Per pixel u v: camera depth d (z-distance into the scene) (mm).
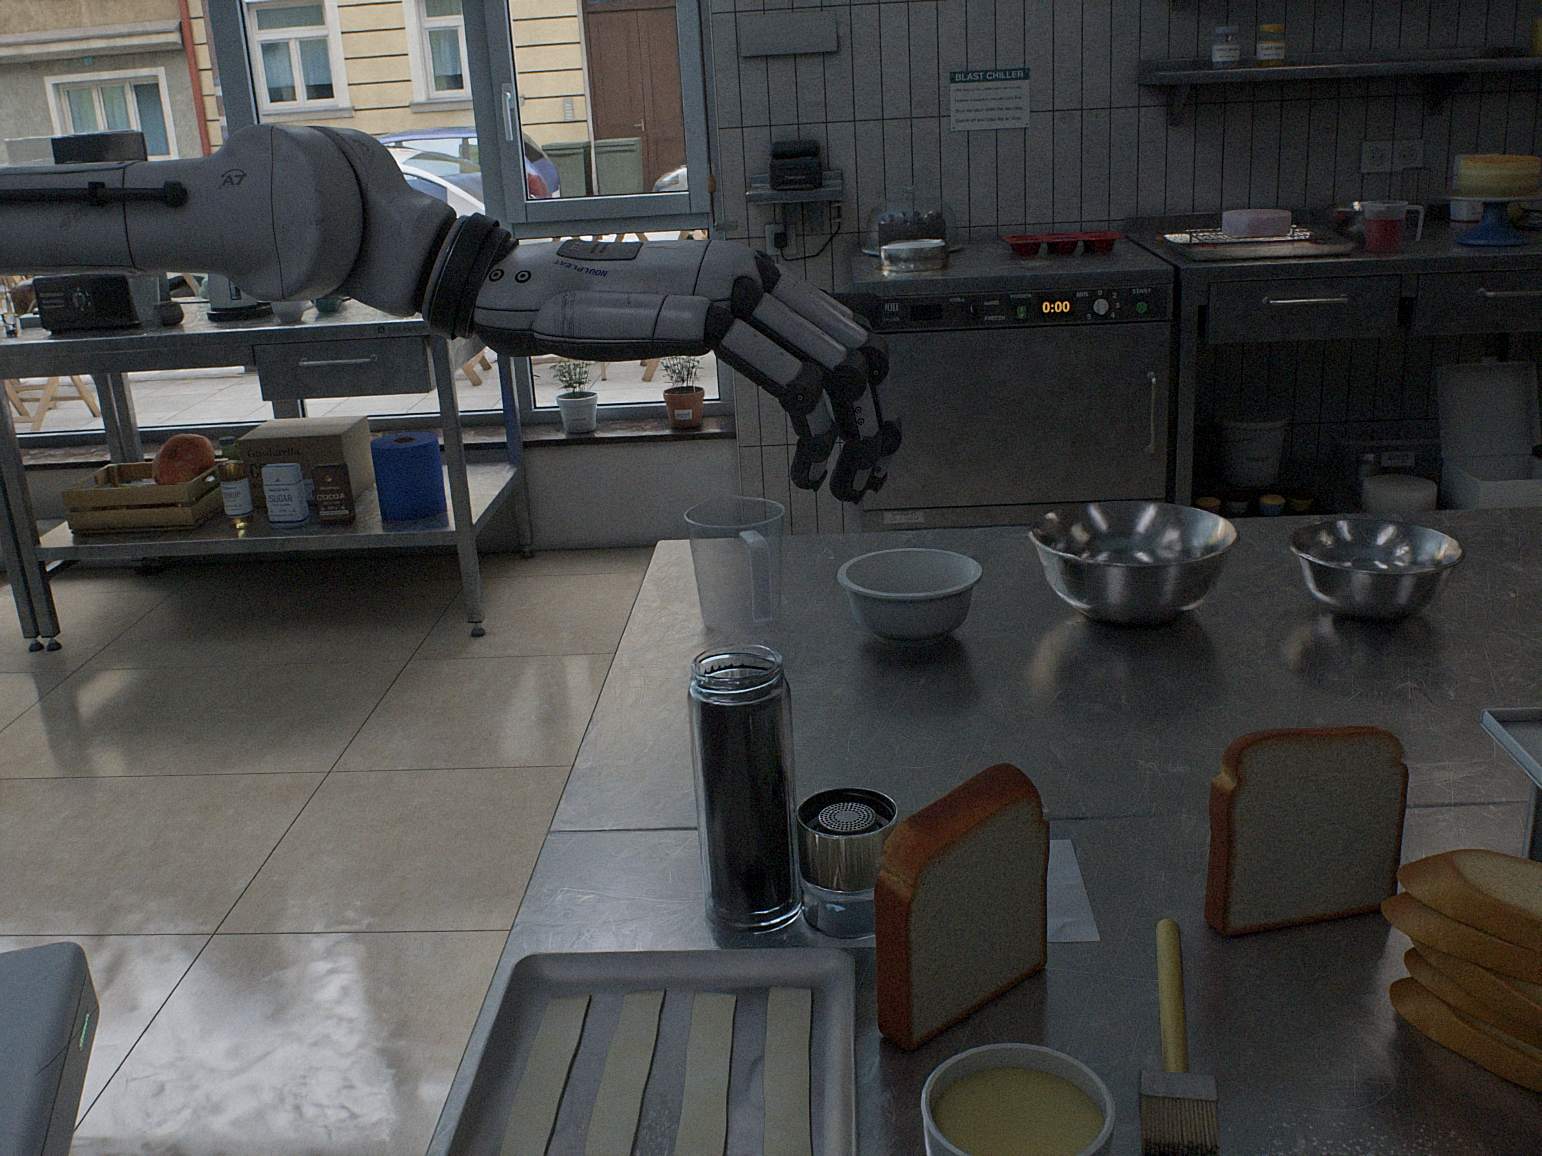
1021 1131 711
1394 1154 704
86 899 2635
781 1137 734
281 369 3591
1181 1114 727
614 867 1014
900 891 777
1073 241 3624
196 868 2725
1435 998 790
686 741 1201
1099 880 962
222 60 4241
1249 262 3326
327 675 3610
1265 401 4118
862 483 745
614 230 4356
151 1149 1983
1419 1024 793
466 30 4184
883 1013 810
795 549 1665
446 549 4500
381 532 3728
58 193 688
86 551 3780
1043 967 873
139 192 684
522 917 959
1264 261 3329
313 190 678
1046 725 1191
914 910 778
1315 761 860
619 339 687
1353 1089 752
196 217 693
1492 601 1391
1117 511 1488
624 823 1074
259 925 2524
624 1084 781
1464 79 3608
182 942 2483
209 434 4627
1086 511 1486
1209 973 857
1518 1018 728
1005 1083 742
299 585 4294
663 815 1082
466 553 3728
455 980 2338
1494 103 3821
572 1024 834
